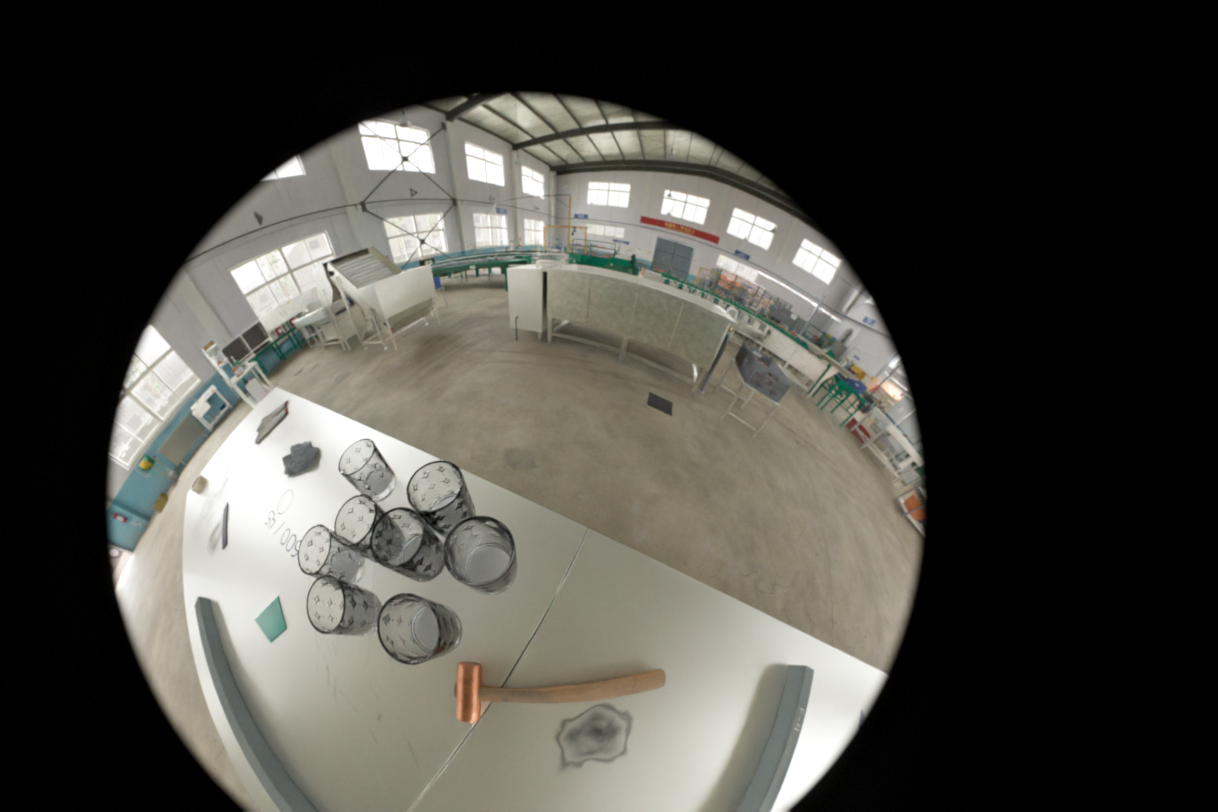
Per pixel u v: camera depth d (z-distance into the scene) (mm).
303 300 3390
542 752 201
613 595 312
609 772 172
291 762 138
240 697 173
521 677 263
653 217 7371
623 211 7974
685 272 9978
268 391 2454
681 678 233
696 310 1153
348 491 425
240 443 640
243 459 562
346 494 422
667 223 7259
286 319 3304
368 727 209
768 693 174
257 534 381
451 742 210
